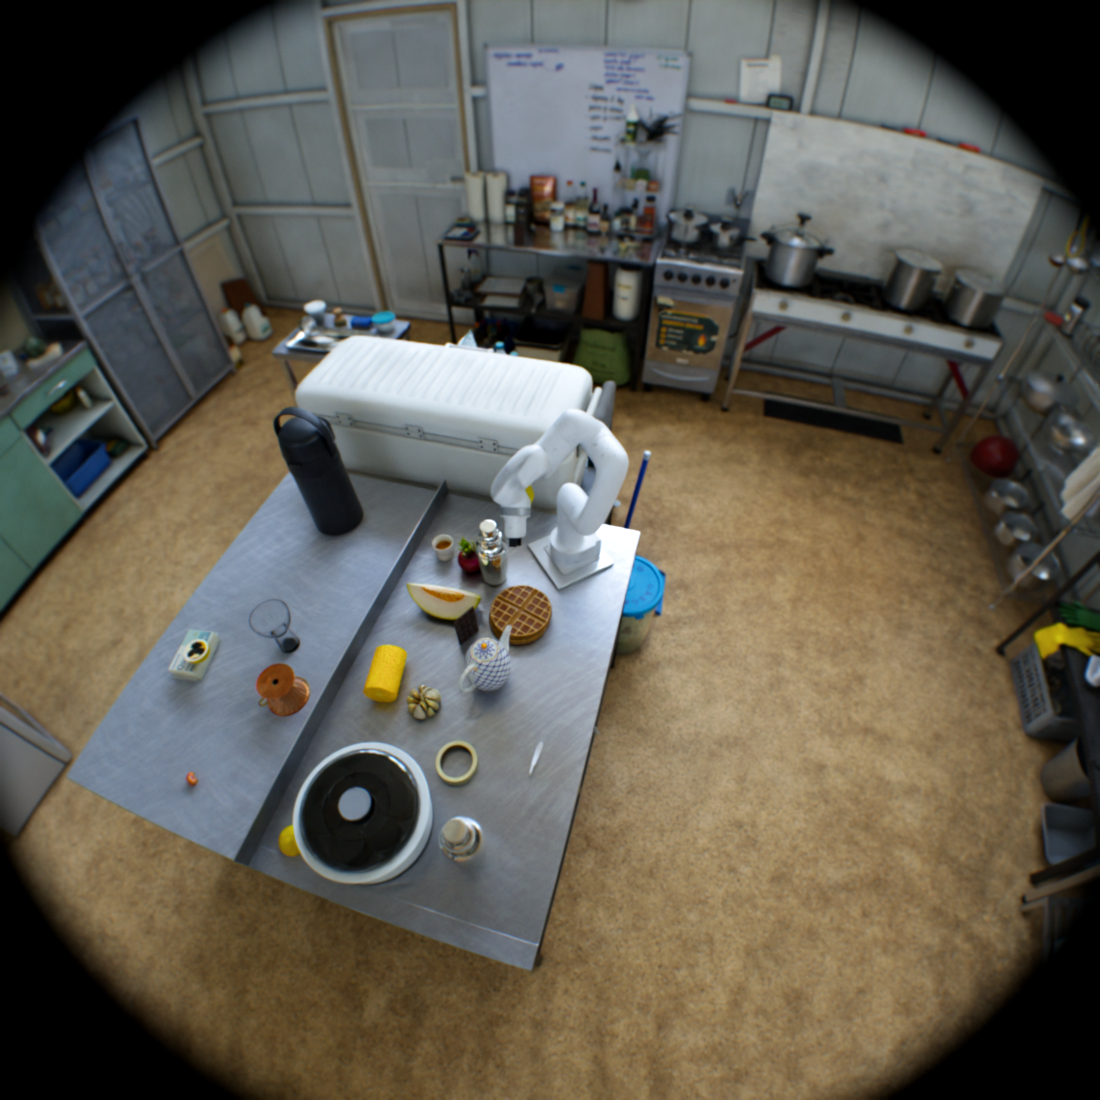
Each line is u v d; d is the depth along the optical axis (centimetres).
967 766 216.0
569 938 180.9
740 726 229.5
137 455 323.8
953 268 301.5
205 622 155.5
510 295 363.0
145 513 305.4
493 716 139.0
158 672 144.9
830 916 183.3
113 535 294.6
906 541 294.4
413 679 145.3
